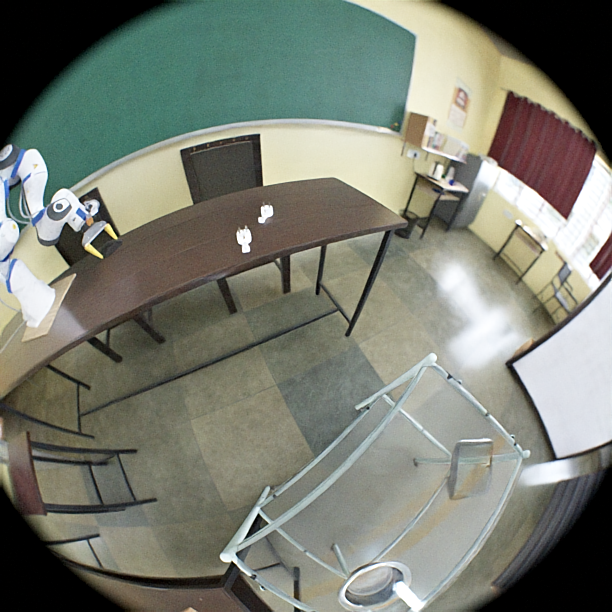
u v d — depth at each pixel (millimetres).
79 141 379
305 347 1341
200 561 484
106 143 520
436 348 1352
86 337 347
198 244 525
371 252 1954
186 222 605
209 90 611
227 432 1007
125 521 515
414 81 828
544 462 616
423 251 2056
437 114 1176
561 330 682
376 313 1518
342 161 1441
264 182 1338
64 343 314
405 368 1264
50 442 611
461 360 1289
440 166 1528
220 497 778
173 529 591
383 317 1499
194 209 664
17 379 200
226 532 649
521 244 1880
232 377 1202
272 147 1131
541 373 886
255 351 1311
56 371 692
